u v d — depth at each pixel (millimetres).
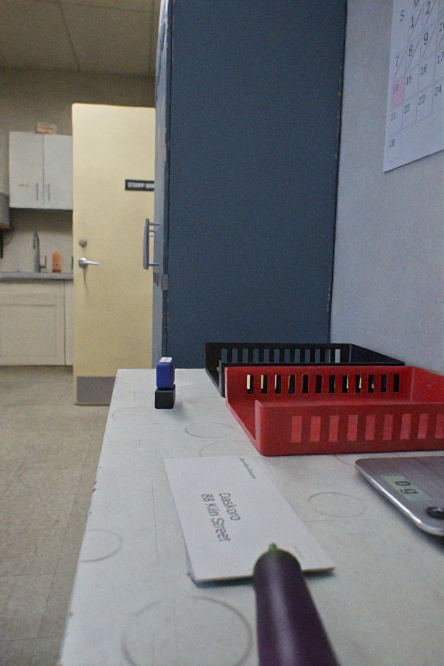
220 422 787
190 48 1296
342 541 448
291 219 1385
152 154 3604
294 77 1343
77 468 2593
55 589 1622
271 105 1342
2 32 3977
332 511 504
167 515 486
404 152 1038
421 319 980
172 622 339
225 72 1315
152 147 3599
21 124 4726
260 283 1392
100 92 4799
